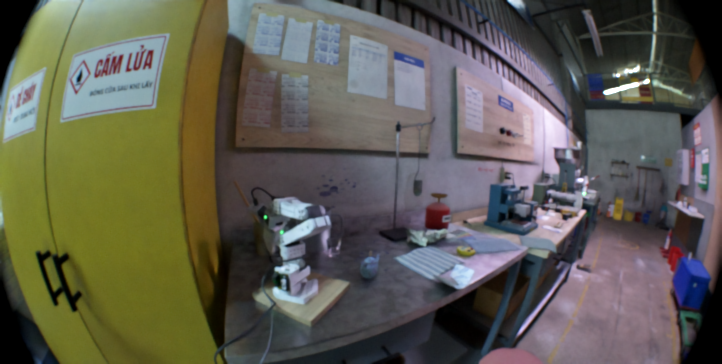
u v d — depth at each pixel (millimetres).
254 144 787
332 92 904
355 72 938
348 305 470
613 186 3870
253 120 772
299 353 329
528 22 1972
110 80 224
